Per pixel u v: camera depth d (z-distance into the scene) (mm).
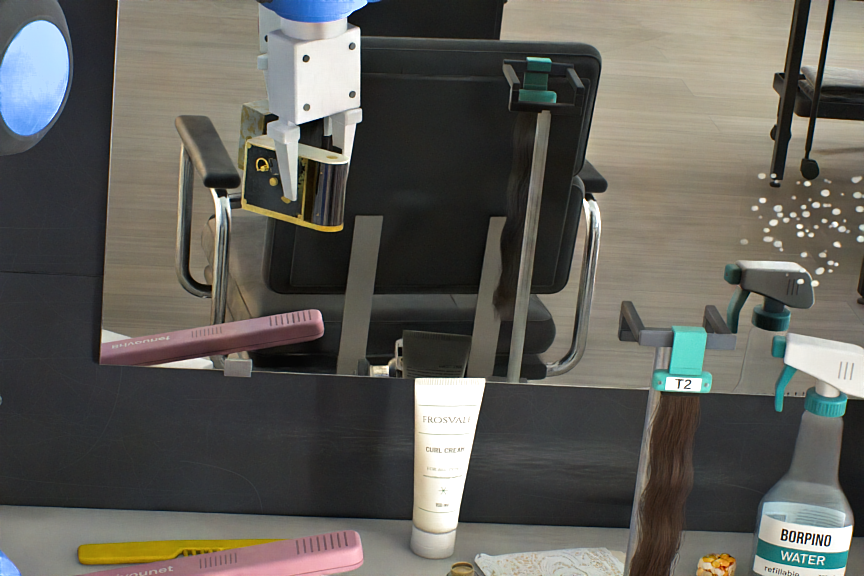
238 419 2052
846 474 2142
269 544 1844
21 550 1978
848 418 2121
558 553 2046
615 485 2119
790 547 2018
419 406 2000
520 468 2101
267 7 1796
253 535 2047
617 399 2088
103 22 1909
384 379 2054
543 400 2079
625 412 2093
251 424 2055
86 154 1948
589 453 2104
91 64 1921
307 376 2045
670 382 1678
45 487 2054
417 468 2018
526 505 2116
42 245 1973
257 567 1815
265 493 2081
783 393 1992
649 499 1712
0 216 1959
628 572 1743
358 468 2083
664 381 1678
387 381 2055
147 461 2057
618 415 2093
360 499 2094
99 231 1974
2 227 1963
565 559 2036
